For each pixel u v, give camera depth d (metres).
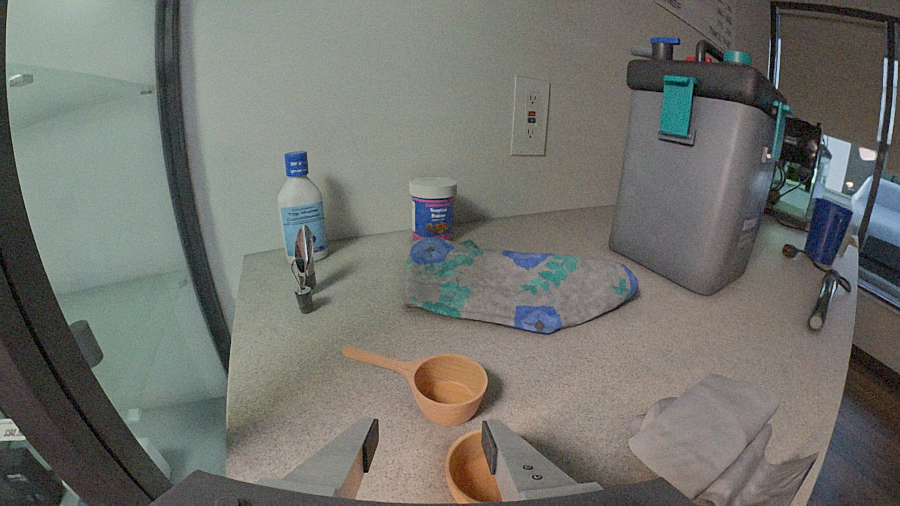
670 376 0.265
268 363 0.279
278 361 0.283
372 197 0.555
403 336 0.326
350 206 0.544
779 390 0.225
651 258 0.461
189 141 0.394
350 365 0.285
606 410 0.238
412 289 0.378
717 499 0.124
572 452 0.205
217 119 0.401
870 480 0.562
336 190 0.524
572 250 0.531
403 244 0.537
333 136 0.488
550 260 0.391
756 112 0.286
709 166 0.350
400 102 0.509
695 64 0.326
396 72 0.486
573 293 0.362
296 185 0.423
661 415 0.188
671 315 0.357
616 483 0.178
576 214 0.720
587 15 0.575
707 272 0.383
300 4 0.383
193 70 0.357
